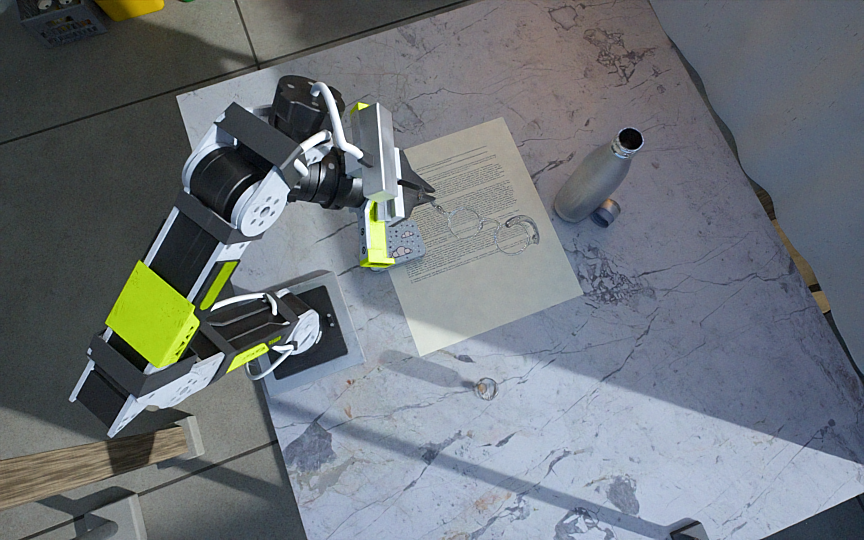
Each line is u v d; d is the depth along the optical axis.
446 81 1.040
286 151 0.379
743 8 0.895
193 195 0.414
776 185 0.968
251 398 1.686
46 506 1.596
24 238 1.800
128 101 1.936
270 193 0.400
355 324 0.918
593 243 0.964
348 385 0.893
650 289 0.945
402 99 1.029
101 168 1.869
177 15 2.031
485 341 0.916
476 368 0.904
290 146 0.380
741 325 0.932
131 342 0.434
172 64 1.978
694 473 0.869
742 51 0.926
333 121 0.397
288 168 0.384
